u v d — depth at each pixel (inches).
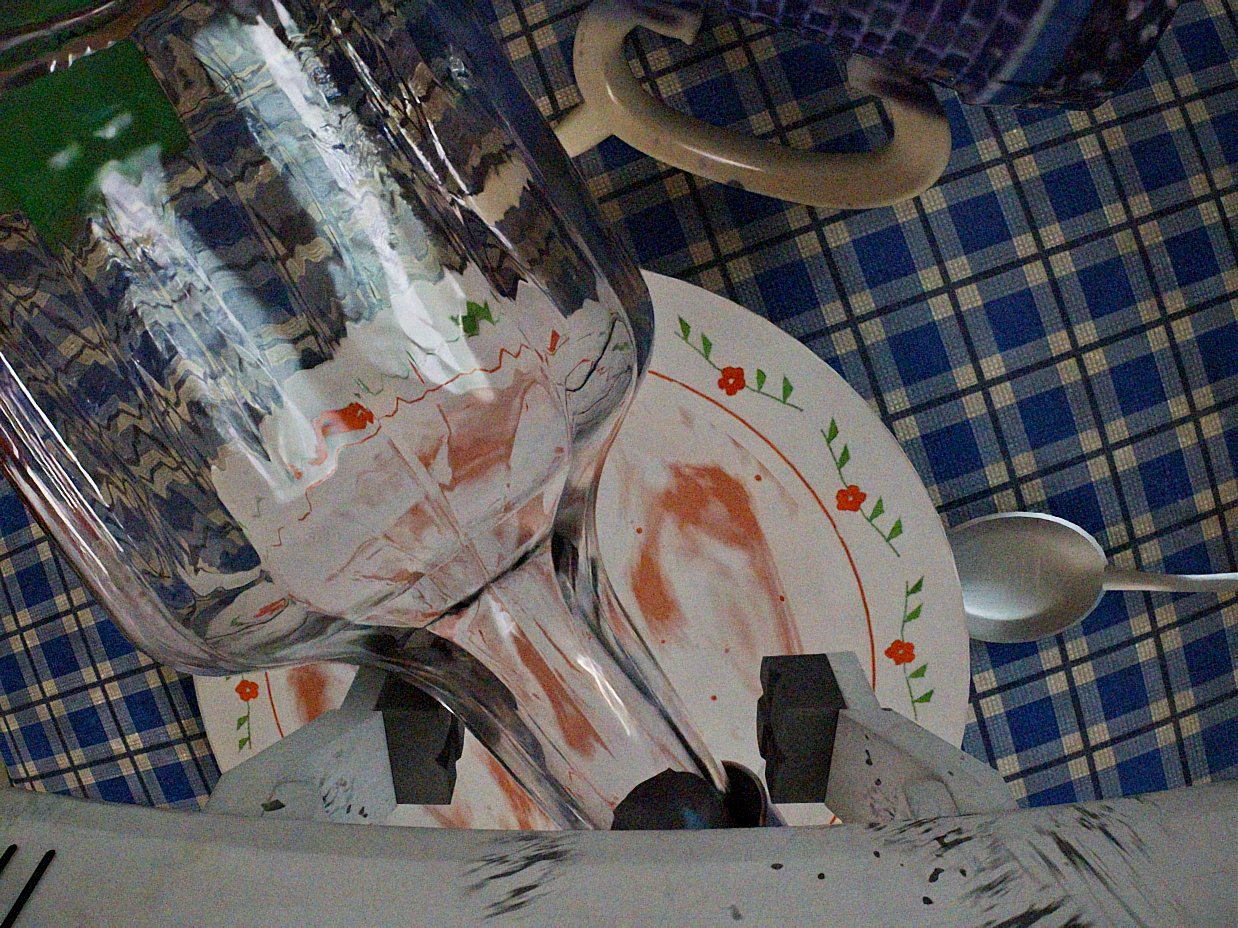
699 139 8.13
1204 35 8.54
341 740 4.30
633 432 9.73
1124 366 9.07
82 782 11.92
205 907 2.80
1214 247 8.76
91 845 3.01
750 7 6.40
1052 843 3.09
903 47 6.18
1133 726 9.33
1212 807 3.17
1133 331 9.02
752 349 8.90
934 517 8.67
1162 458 9.07
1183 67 8.63
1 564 11.83
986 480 9.45
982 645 9.59
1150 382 9.03
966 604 9.46
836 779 4.69
